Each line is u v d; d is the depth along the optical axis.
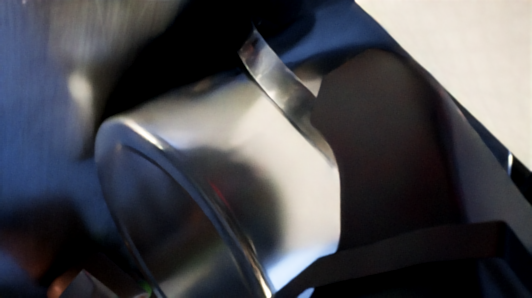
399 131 0.106
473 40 0.241
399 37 0.279
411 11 0.257
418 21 0.257
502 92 0.244
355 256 0.090
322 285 0.090
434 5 0.247
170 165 0.294
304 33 0.350
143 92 0.363
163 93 0.331
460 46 0.247
